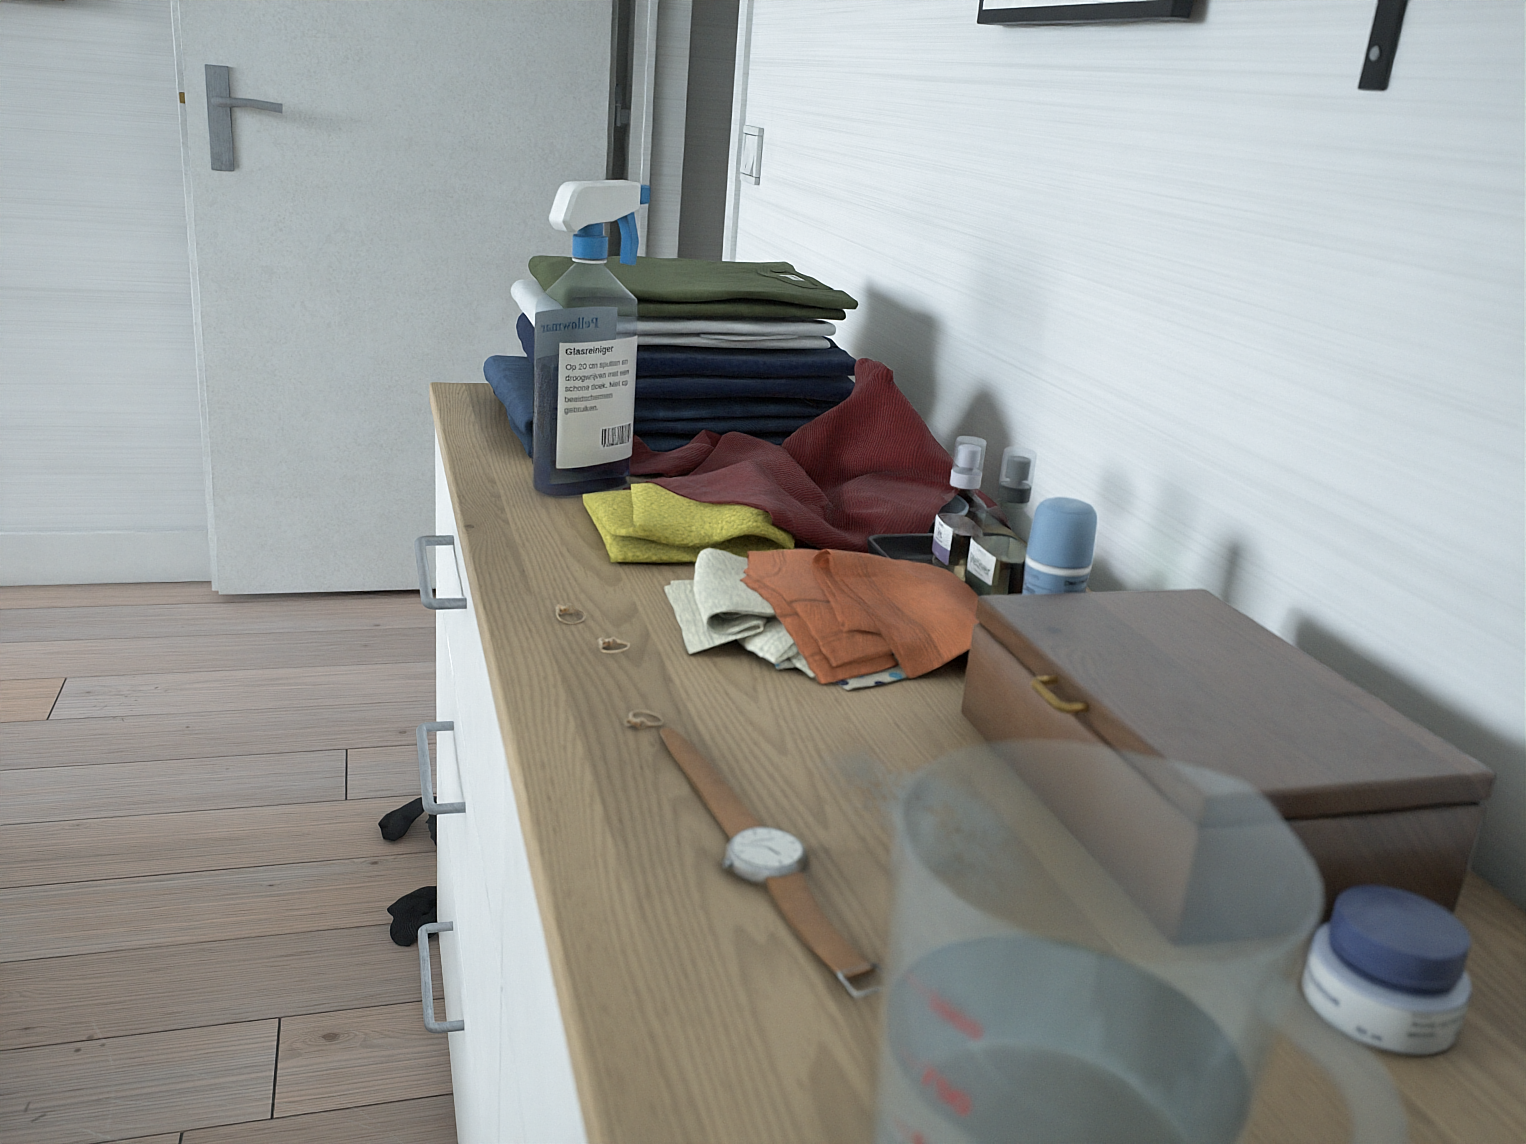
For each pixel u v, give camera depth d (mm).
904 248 1456
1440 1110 526
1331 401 822
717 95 2981
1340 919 567
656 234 2933
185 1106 1558
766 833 658
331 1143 1523
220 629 2801
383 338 2830
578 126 2787
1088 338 1092
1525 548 688
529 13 2685
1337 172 813
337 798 2212
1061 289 1133
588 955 573
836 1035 537
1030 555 890
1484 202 709
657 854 650
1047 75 1148
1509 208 693
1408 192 759
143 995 1730
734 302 1310
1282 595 869
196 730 2390
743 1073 513
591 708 792
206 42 2550
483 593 947
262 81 2598
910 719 812
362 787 2251
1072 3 1054
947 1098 381
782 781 728
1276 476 872
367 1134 1539
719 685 835
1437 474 743
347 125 2666
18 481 2867
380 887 1989
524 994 757
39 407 2827
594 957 572
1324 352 827
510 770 747
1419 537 756
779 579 929
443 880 1597
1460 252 724
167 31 2650
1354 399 803
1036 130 1169
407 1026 1712
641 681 832
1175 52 970
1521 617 691
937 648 879
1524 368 686
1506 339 697
